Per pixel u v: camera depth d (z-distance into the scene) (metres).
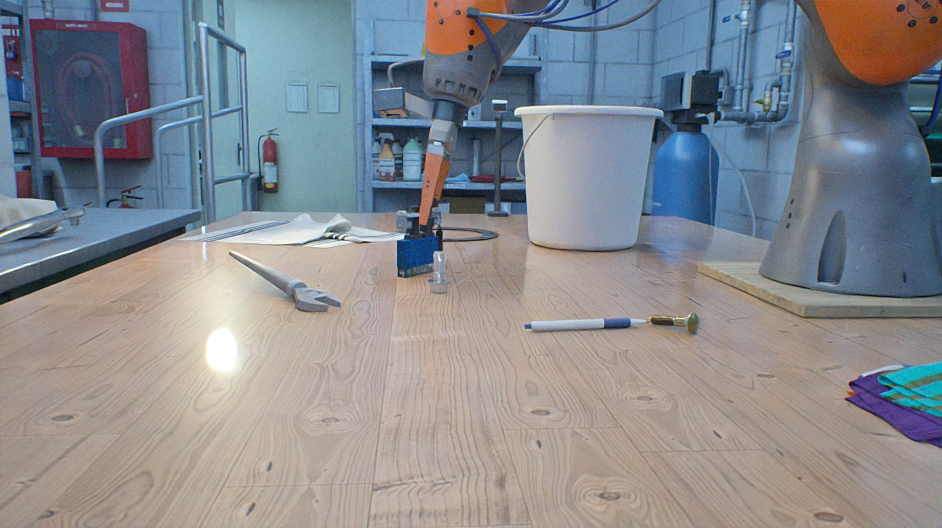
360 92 4.069
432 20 1.025
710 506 0.391
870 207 0.902
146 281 0.981
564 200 1.329
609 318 0.774
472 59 1.019
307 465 0.431
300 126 7.337
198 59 4.152
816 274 0.925
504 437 0.478
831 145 0.935
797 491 0.410
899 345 0.728
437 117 1.050
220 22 4.552
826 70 0.965
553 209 1.346
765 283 0.968
